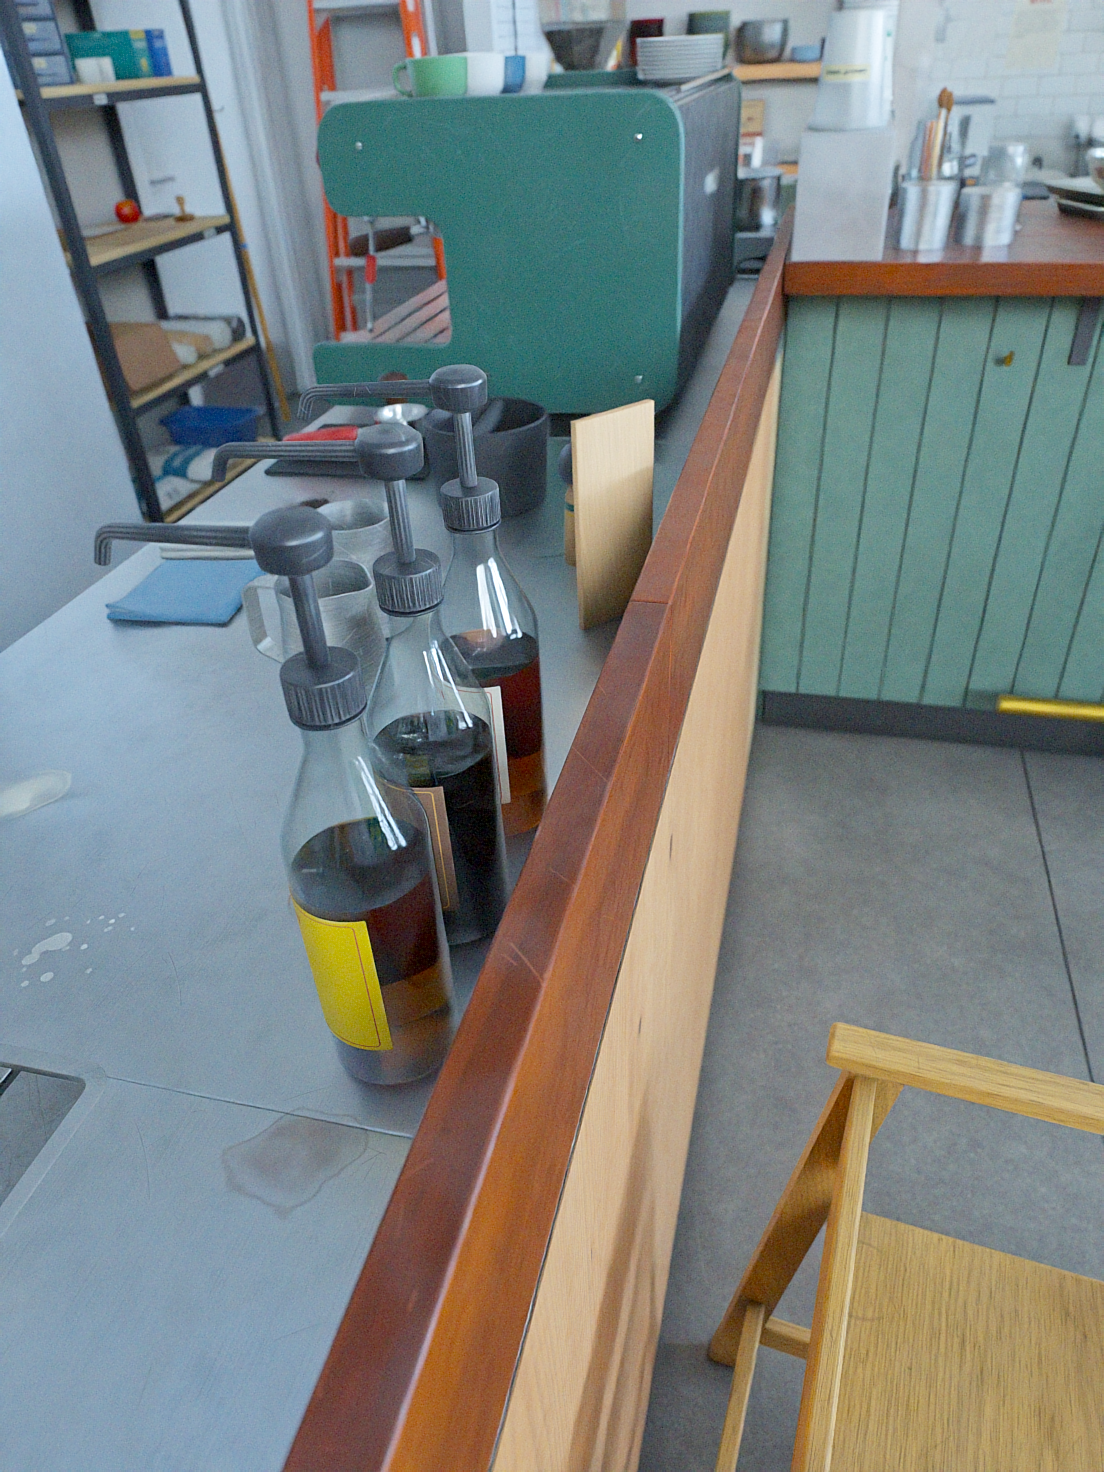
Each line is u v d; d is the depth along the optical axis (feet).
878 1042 2.502
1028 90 14.667
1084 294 5.102
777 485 6.774
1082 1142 4.883
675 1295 4.378
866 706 7.592
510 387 4.756
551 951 1.405
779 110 13.206
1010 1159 4.827
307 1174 1.678
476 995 1.346
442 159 4.262
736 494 3.784
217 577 3.554
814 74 12.266
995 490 6.455
